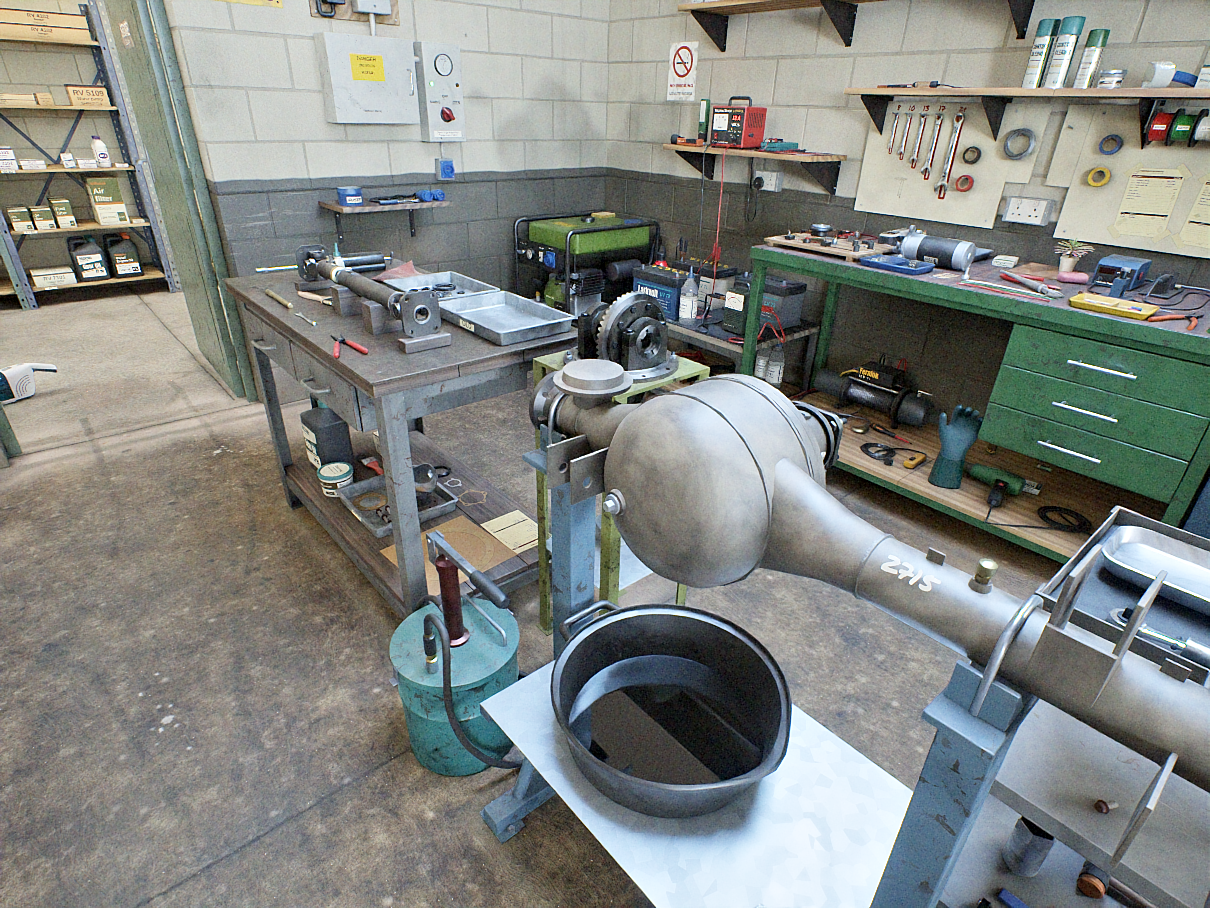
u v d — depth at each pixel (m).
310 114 2.975
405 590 1.744
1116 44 2.188
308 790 1.502
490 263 3.851
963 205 2.653
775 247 2.666
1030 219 2.474
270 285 2.100
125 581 2.124
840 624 2.041
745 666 1.225
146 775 1.523
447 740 1.479
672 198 3.795
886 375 2.914
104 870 1.335
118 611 2.001
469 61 3.344
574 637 1.209
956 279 2.233
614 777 0.986
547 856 1.385
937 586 0.685
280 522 2.443
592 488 1.021
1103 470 1.988
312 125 2.996
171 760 1.559
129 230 5.246
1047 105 2.356
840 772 1.099
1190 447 1.816
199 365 3.832
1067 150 2.350
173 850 1.374
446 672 1.306
